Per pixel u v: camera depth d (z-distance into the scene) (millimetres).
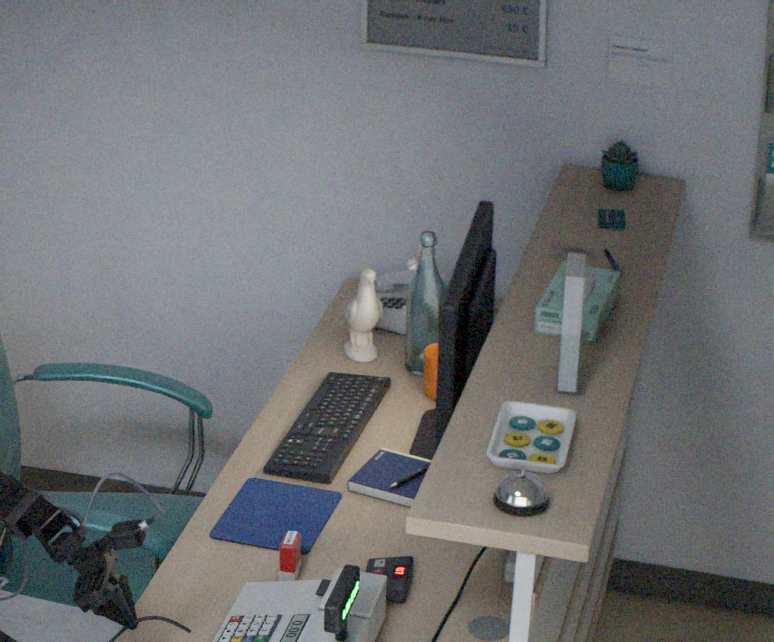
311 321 4484
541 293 3432
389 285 4206
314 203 4314
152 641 3139
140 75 4290
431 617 3167
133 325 4666
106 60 4299
